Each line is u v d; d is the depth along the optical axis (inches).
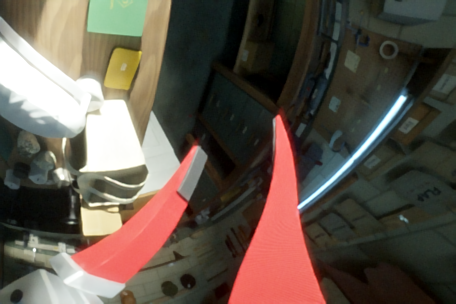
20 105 8.90
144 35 17.42
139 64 18.37
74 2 15.37
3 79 8.56
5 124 18.39
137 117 20.82
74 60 17.10
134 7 14.36
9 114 9.33
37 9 15.01
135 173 15.31
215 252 22.91
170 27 50.47
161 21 17.24
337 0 11.21
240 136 38.76
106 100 19.17
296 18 36.27
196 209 45.78
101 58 17.48
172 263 23.19
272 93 38.16
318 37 19.83
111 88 18.78
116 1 13.98
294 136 23.78
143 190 30.20
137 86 19.24
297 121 30.02
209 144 59.15
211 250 25.99
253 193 36.00
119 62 17.04
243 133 37.85
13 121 9.88
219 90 51.95
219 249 23.99
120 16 14.42
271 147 29.18
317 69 25.36
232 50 57.84
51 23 15.62
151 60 18.46
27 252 28.31
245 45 45.68
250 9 42.21
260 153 28.77
